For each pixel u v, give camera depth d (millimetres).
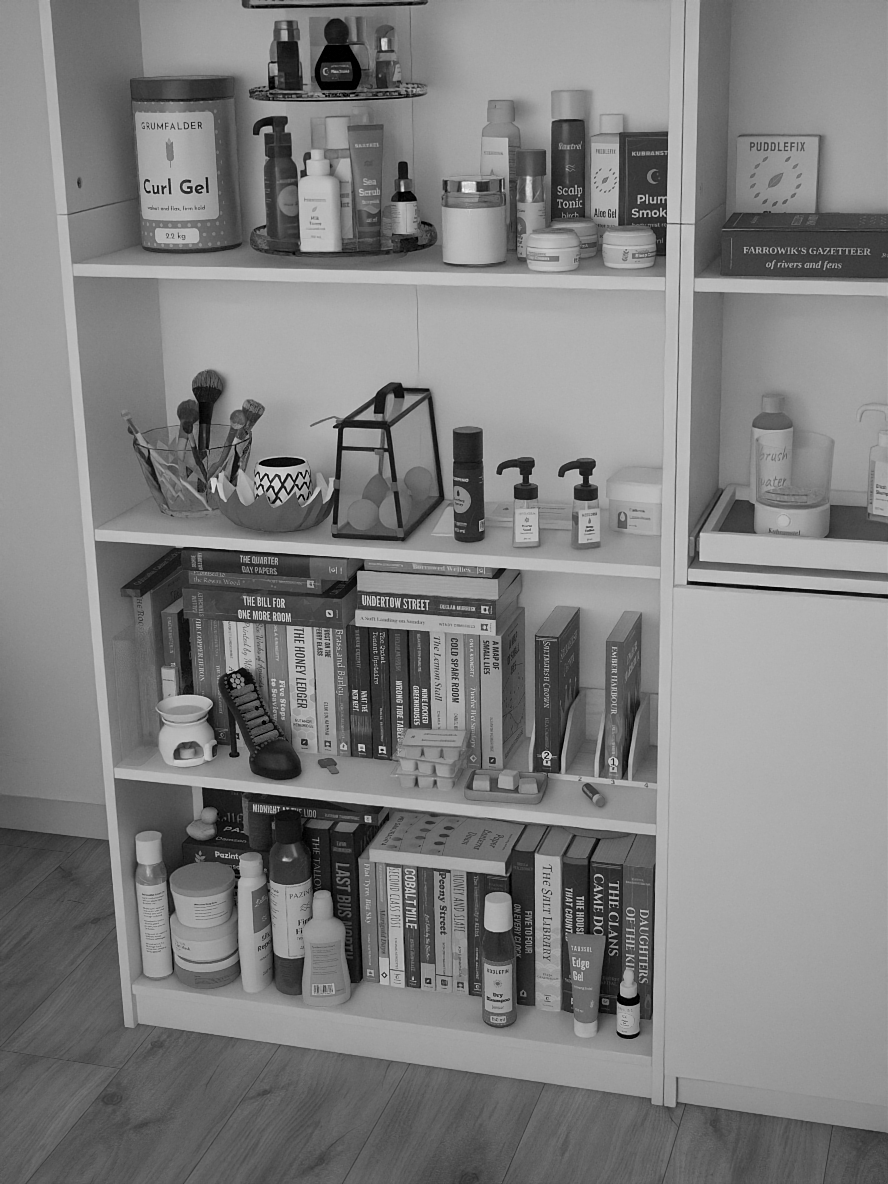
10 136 2875
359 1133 2442
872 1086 2370
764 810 2296
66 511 3052
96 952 2921
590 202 2367
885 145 2273
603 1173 2349
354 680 2558
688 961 2390
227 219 2441
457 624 2486
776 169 2281
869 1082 2370
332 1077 2570
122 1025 2711
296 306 2555
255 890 2607
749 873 2328
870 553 2182
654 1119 2460
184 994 2661
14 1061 2624
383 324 2528
